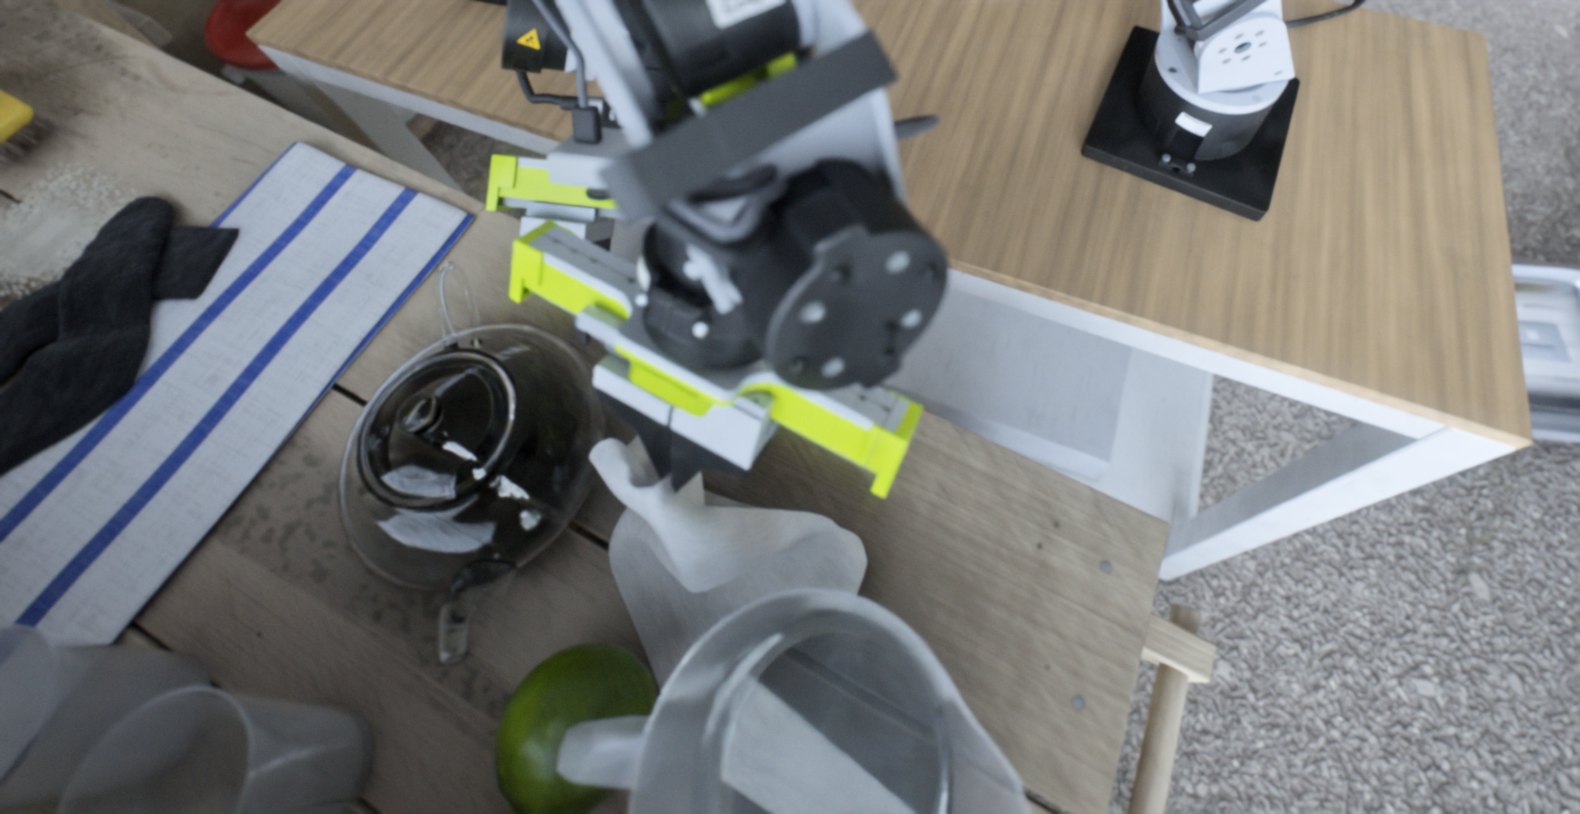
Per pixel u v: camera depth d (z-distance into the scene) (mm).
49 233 608
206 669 441
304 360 540
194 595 463
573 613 452
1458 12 1839
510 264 585
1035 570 458
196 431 514
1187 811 1019
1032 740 412
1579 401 1226
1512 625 1130
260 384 531
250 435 511
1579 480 1240
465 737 420
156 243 583
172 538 476
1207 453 1277
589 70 422
